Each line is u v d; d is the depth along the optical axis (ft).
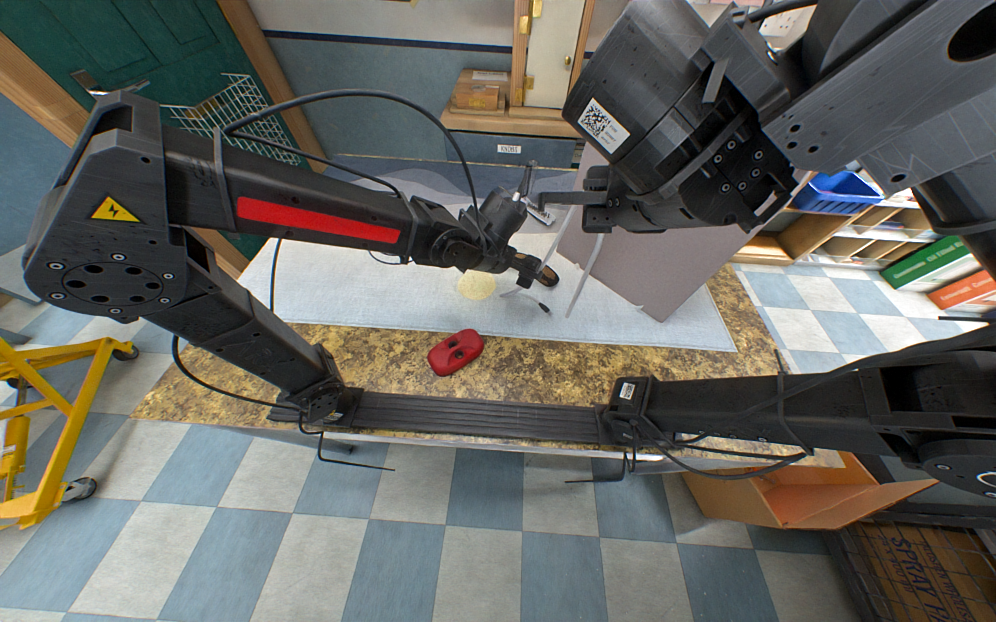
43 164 4.544
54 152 4.604
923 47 0.248
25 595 2.922
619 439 1.451
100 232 0.478
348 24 3.879
